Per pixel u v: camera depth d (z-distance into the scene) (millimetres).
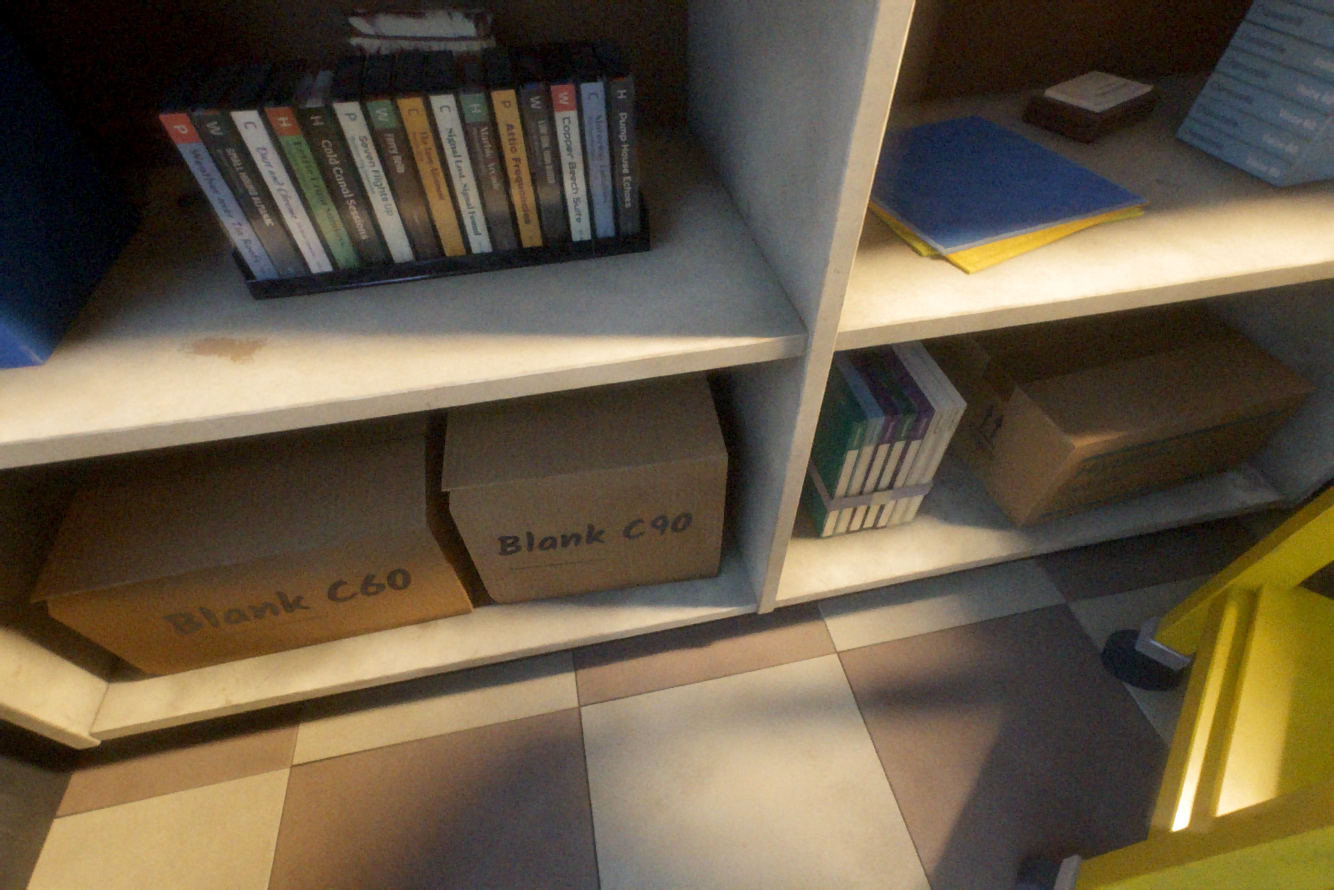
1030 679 698
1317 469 706
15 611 521
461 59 451
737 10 421
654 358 379
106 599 501
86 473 615
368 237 406
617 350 380
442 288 425
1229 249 451
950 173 522
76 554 508
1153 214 486
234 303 414
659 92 586
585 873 580
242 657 610
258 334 392
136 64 496
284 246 397
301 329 396
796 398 433
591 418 549
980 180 513
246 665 610
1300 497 732
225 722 672
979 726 665
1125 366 681
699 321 399
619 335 390
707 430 541
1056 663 711
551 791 626
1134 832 600
